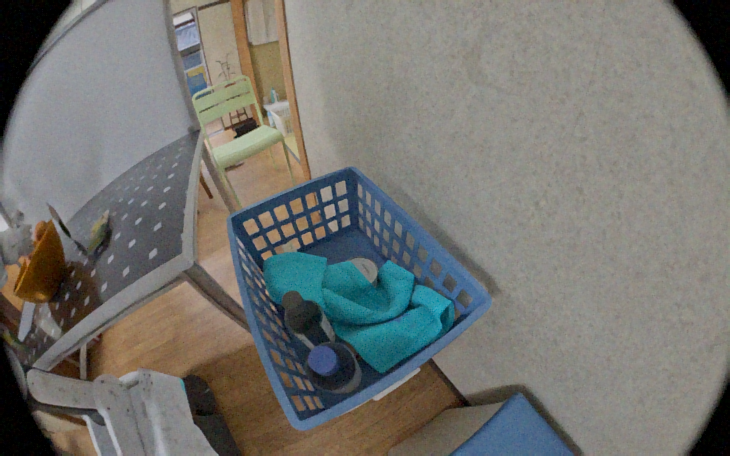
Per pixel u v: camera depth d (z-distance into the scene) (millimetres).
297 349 409
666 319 83
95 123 333
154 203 366
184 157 515
